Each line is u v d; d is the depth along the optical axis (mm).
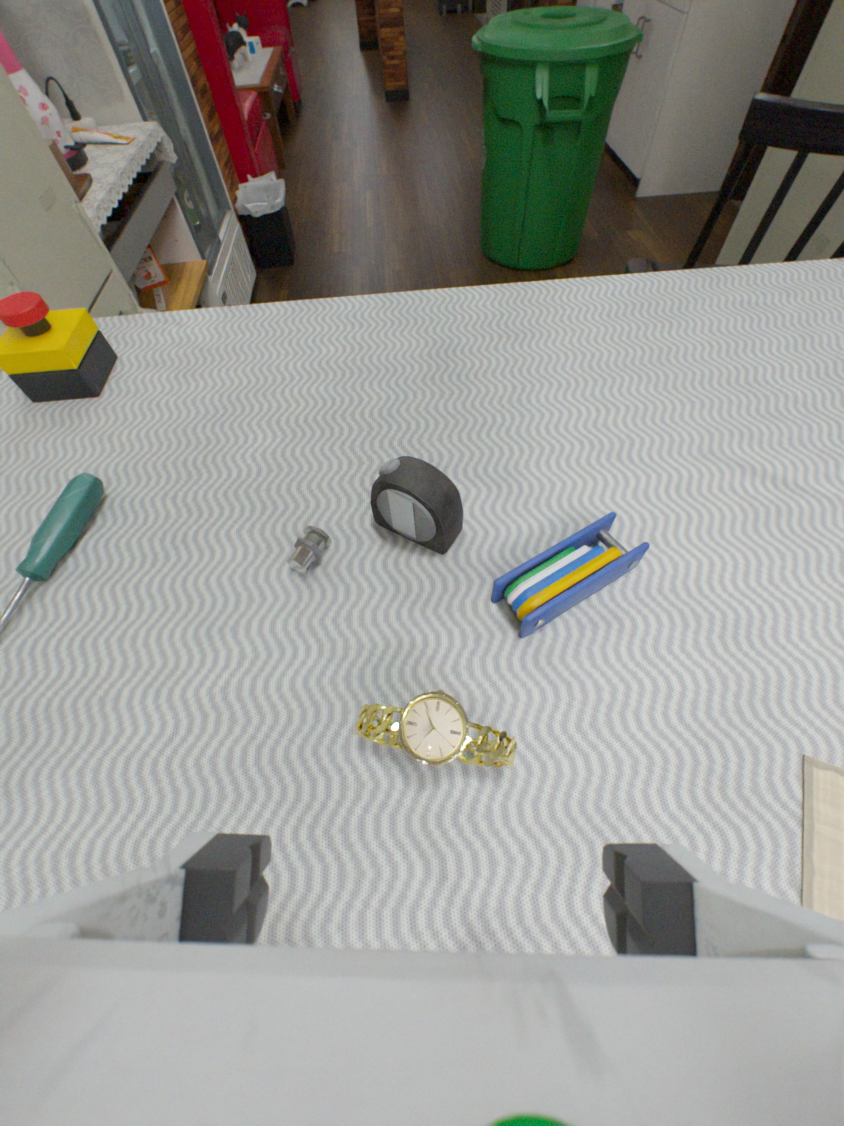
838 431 387
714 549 329
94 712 283
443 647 298
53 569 342
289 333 497
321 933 221
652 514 348
